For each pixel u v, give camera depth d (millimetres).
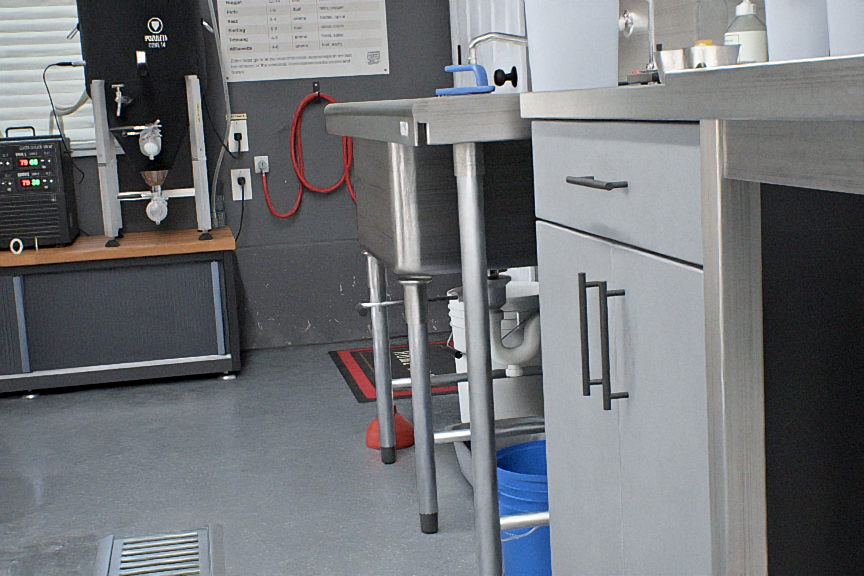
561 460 1919
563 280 1829
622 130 1532
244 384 4263
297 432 3597
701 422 1363
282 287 4848
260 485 3113
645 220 1479
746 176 1020
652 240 1462
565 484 1908
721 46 1501
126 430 3733
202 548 2672
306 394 4063
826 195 1265
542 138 1875
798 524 1307
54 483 3234
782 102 883
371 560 2561
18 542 2799
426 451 2663
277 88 4815
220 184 4823
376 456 3308
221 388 4222
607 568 1737
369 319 4927
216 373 4467
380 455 3315
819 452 1300
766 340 1273
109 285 4245
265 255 4820
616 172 1565
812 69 838
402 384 3211
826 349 1287
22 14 4632
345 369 4382
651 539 1551
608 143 1586
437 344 4725
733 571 1116
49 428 3812
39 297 4208
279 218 4881
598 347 1694
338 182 4853
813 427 1296
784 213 1259
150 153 4176
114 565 2602
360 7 4830
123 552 2676
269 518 2859
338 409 3839
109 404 4083
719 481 1116
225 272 4286
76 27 4253
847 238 1275
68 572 2596
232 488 3102
